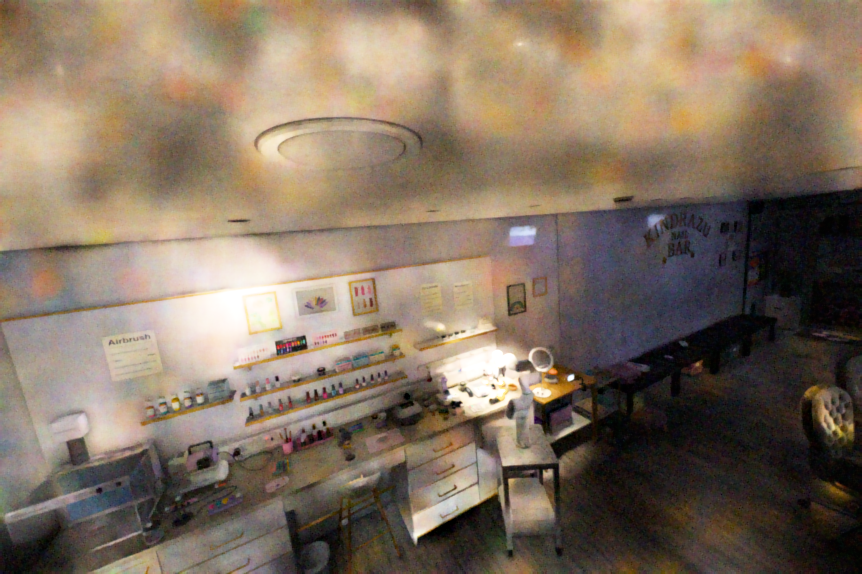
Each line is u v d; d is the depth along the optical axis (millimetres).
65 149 367
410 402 2512
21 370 1650
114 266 1790
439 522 2389
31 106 267
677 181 1333
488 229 2954
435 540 2367
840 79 376
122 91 257
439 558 2232
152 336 1881
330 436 2303
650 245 4158
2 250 1579
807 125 584
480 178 816
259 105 304
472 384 2809
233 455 2073
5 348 1631
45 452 1723
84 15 177
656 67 303
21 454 1697
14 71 220
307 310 2263
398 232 2549
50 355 1693
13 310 1630
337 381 2422
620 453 3075
